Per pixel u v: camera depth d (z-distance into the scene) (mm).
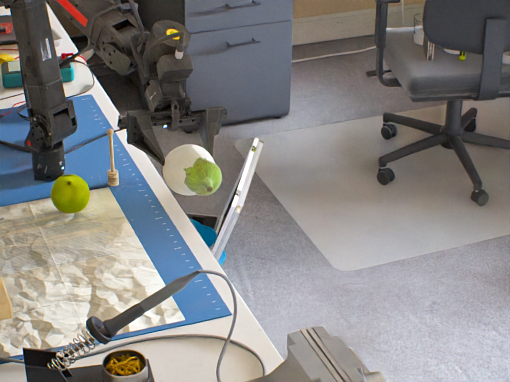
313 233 3608
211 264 1837
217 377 1544
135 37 1751
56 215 1953
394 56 3759
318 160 4023
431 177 3931
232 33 4012
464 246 3552
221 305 1737
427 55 3707
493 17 3459
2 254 1844
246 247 3533
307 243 3558
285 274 3408
